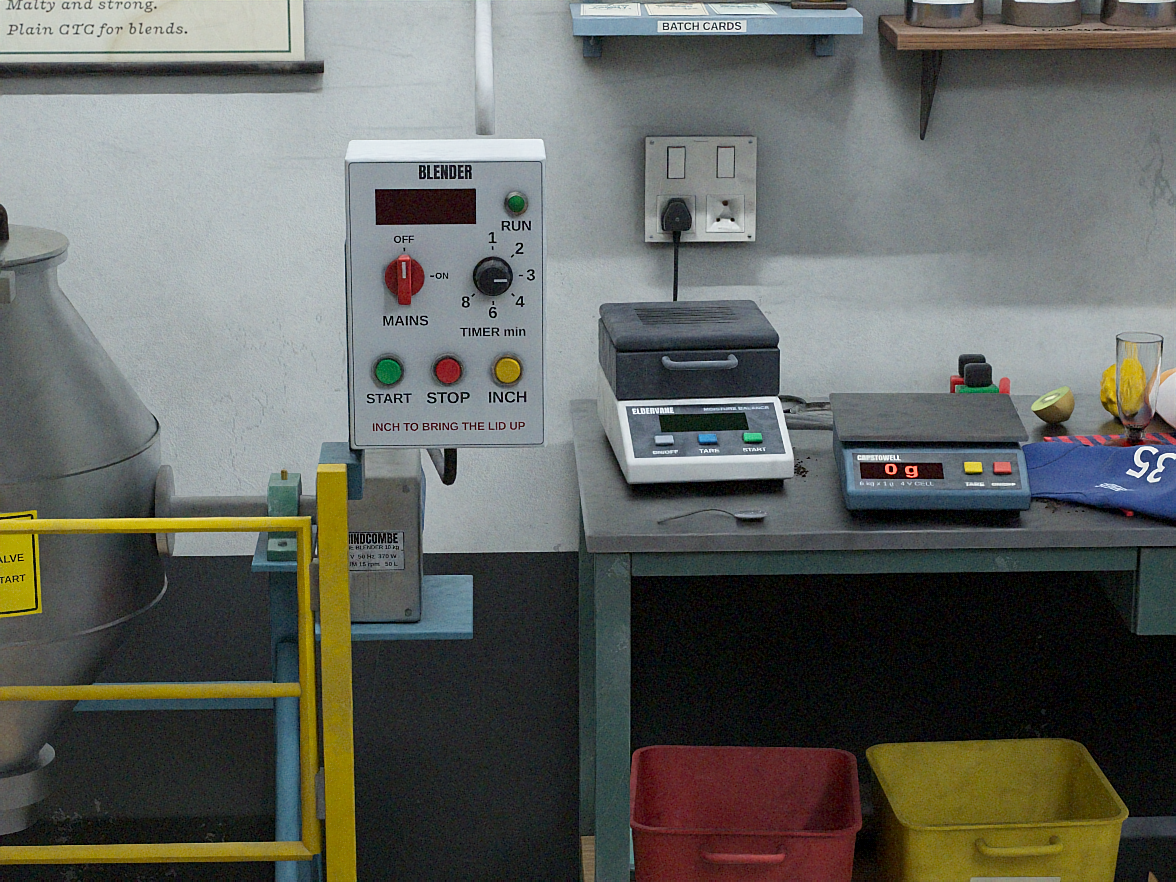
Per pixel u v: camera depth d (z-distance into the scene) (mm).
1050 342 4057
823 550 3455
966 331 4049
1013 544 3446
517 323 3060
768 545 3435
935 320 4043
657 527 3451
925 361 4058
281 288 3998
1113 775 4223
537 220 3033
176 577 4097
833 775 3861
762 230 4003
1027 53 3954
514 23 3919
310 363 4026
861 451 3523
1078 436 3819
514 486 4081
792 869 3620
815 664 4164
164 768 4168
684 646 4150
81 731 4149
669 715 4175
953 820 3902
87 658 3507
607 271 4009
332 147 3952
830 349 4048
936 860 3634
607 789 3516
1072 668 4180
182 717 4149
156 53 3901
